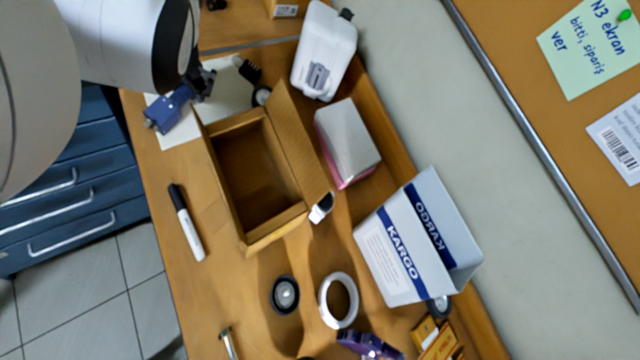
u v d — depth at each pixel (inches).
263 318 19.82
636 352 16.13
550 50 15.71
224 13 28.75
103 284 43.70
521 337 22.13
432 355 22.45
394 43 25.76
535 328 20.98
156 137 21.69
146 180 20.31
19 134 4.12
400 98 26.81
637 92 13.35
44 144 4.76
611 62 13.84
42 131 4.60
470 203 23.06
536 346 21.27
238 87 26.08
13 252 34.33
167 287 46.58
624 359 16.74
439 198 19.97
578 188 16.23
